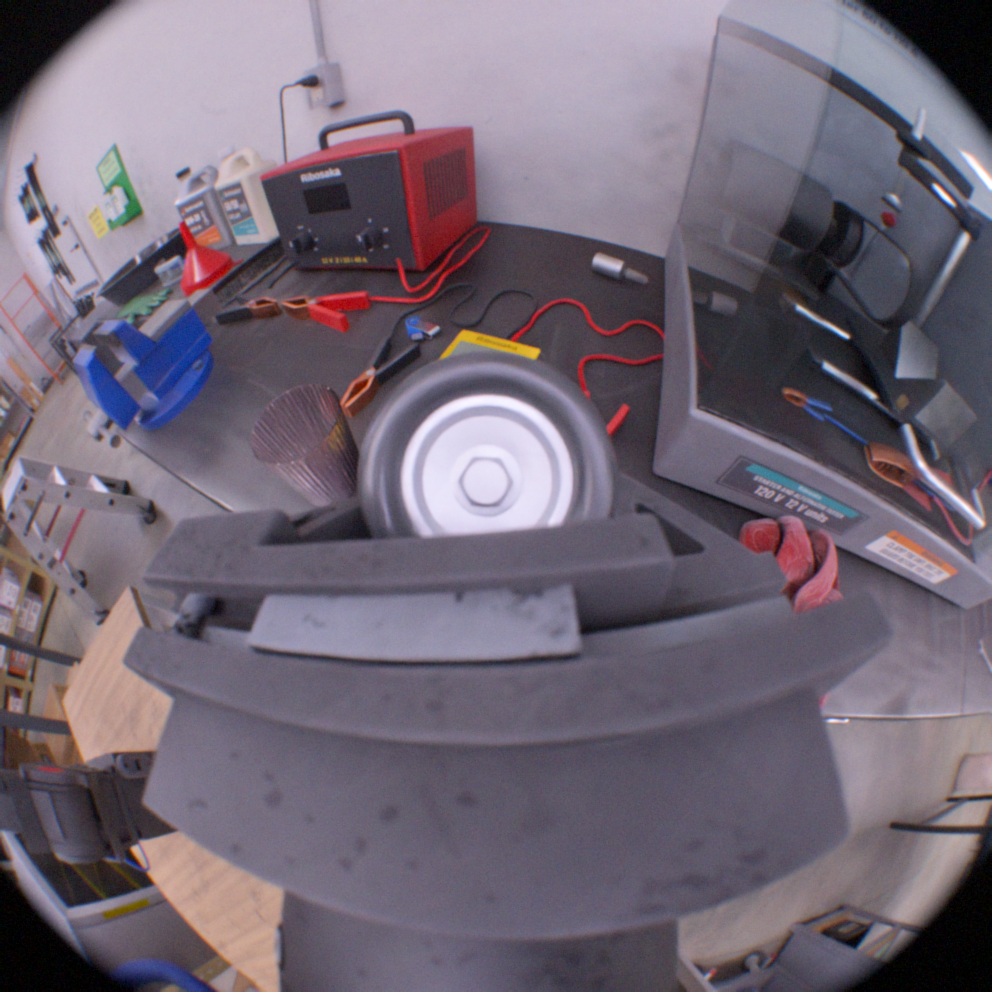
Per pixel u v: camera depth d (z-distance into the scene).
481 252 0.531
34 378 1.984
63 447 1.641
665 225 0.490
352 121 0.337
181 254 0.718
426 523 0.082
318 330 0.436
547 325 0.420
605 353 0.394
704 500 0.300
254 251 0.611
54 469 0.836
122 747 0.191
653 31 0.168
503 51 0.276
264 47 0.223
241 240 0.643
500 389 0.076
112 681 0.230
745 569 0.057
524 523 0.084
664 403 0.313
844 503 0.208
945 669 0.156
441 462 0.084
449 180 0.431
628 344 0.404
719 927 0.406
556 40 0.237
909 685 0.170
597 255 0.468
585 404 0.074
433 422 0.080
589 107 0.343
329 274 0.524
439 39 0.263
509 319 0.427
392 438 0.076
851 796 0.567
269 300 0.456
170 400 0.367
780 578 0.053
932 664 0.169
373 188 0.363
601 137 0.388
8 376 1.477
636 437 0.334
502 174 0.513
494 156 0.482
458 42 0.267
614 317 0.432
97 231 0.741
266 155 0.520
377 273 0.509
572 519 0.077
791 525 0.233
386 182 0.352
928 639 0.188
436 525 0.084
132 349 0.281
